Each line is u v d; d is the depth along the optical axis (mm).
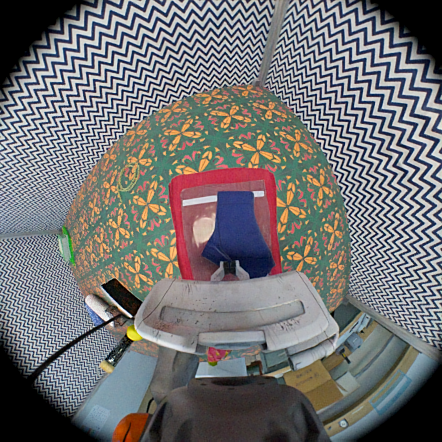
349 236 216
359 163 120
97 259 201
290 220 212
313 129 198
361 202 151
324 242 214
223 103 211
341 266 216
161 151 208
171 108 208
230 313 61
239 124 211
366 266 146
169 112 208
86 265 198
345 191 197
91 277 198
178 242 187
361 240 169
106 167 204
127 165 202
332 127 138
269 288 79
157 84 120
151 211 207
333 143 165
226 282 95
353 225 196
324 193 214
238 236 173
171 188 186
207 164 210
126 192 206
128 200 206
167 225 208
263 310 59
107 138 167
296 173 213
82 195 200
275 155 212
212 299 74
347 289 217
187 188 186
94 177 202
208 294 79
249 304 66
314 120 173
